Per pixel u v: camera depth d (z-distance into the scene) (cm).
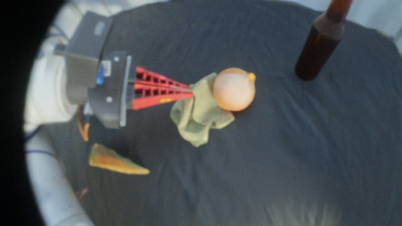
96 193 24.5
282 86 31.8
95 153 23.4
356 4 35.3
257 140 28.3
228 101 24.4
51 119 9.4
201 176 26.4
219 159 27.3
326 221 23.4
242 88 23.5
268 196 25.2
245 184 25.9
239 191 25.6
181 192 25.4
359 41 37.9
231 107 25.6
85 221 9.6
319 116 29.7
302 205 24.6
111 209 23.7
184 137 26.5
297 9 41.9
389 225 21.8
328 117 29.6
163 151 27.7
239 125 29.2
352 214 23.5
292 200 24.9
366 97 31.3
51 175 9.2
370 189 24.7
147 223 23.4
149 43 37.5
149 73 18.8
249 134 28.7
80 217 9.3
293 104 30.5
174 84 21.2
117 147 27.9
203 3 43.4
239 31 37.5
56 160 11.7
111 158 24.1
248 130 28.9
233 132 28.8
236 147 27.9
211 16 40.3
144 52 36.4
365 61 35.1
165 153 27.6
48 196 7.2
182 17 40.9
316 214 23.9
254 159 27.2
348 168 26.3
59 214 7.1
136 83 17.2
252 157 27.4
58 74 8.4
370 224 22.4
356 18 41.0
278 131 28.8
